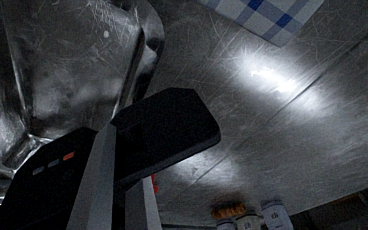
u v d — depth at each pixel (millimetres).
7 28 166
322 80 241
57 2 155
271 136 332
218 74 226
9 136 236
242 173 442
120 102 239
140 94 162
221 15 175
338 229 1865
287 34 176
